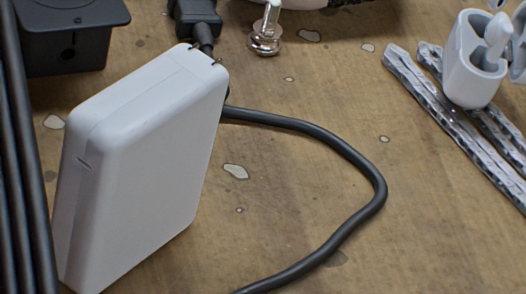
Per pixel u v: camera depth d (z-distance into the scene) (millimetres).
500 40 710
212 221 660
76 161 563
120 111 558
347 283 649
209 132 608
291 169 697
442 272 666
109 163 552
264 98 731
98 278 600
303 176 695
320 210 680
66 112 694
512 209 708
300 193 686
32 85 703
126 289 620
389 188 701
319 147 712
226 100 724
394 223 684
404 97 755
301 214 675
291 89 741
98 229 577
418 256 671
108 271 605
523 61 734
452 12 820
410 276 660
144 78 576
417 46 790
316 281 646
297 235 665
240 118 712
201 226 656
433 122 745
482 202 707
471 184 715
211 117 601
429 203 699
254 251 652
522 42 735
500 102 768
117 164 554
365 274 655
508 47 744
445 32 805
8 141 433
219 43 757
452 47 746
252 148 702
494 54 716
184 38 754
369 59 773
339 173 701
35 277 402
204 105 588
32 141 431
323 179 696
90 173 561
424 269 665
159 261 636
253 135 709
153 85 574
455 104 759
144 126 557
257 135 710
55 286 397
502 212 705
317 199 685
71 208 580
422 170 715
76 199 575
